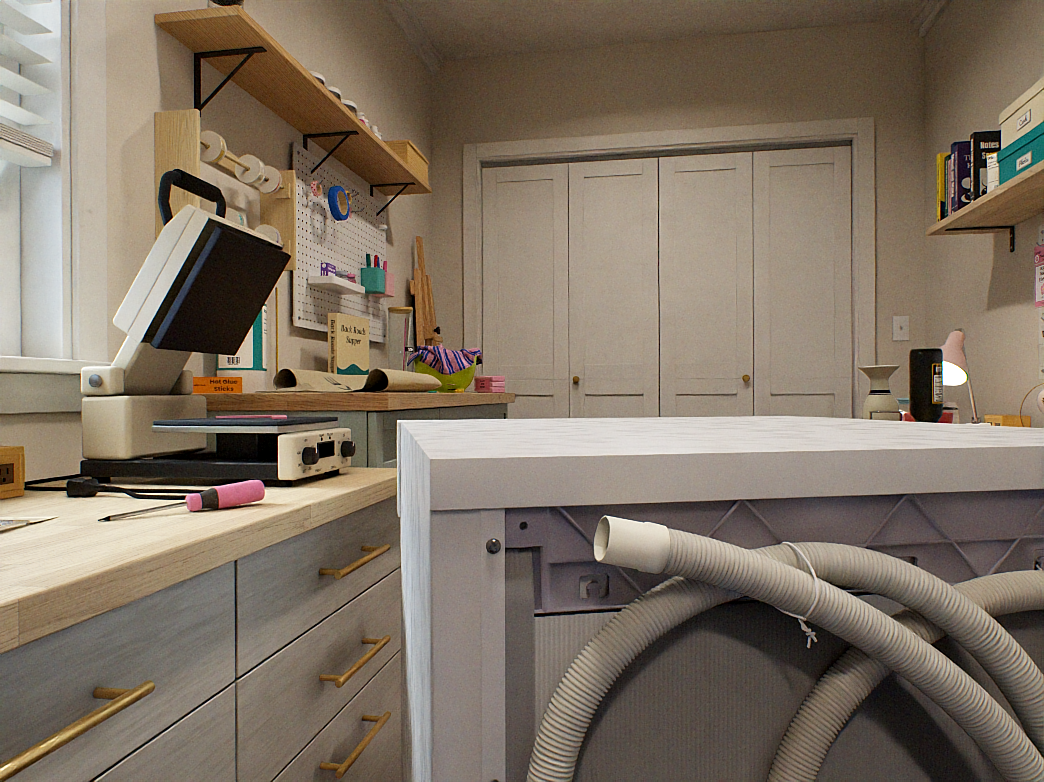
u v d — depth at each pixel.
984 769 0.459
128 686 0.677
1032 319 2.303
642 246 3.456
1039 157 1.864
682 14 3.159
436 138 3.589
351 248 2.564
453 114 3.573
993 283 2.562
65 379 1.315
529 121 3.506
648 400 3.445
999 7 2.511
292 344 2.181
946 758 0.454
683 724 0.418
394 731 1.380
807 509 0.439
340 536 1.143
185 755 0.760
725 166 3.379
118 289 1.466
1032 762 0.394
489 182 3.580
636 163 3.452
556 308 3.522
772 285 3.351
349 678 1.070
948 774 0.454
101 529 0.794
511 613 0.398
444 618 0.390
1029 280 2.320
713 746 0.422
